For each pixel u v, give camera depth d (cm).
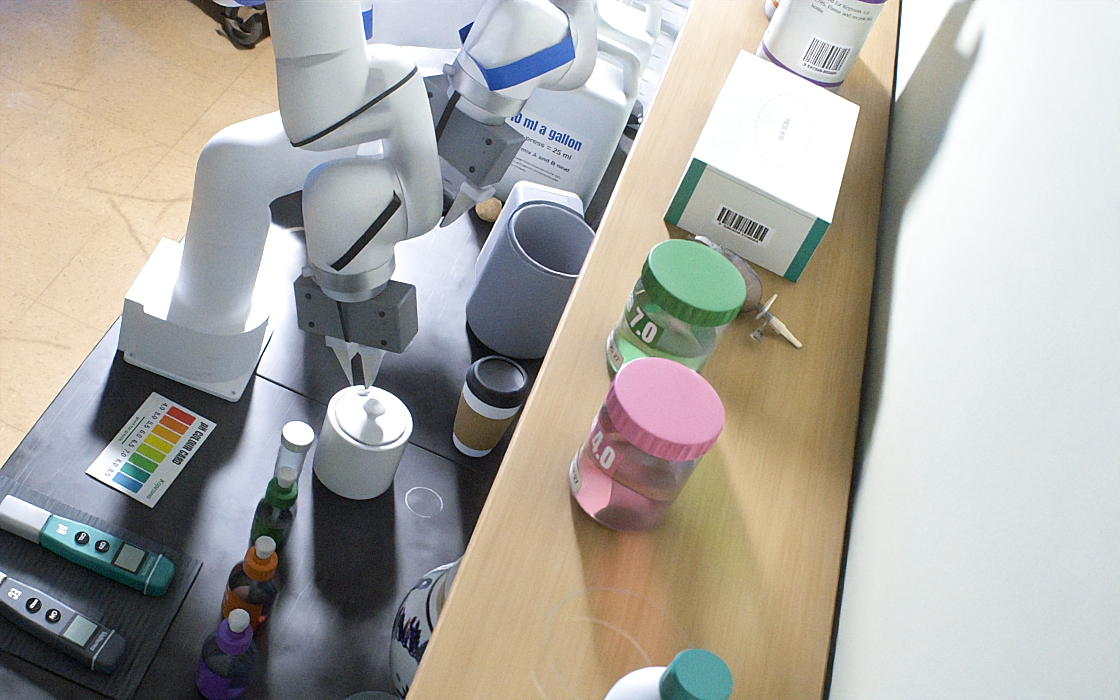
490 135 125.7
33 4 327.3
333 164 116.7
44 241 271.5
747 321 104.9
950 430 81.3
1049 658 55.6
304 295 124.4
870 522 89.3
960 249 95.3
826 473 95.5
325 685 119.6
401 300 122.1
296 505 132.8
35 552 118.2
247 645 109.9
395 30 153.7
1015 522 65.6
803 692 80.8
